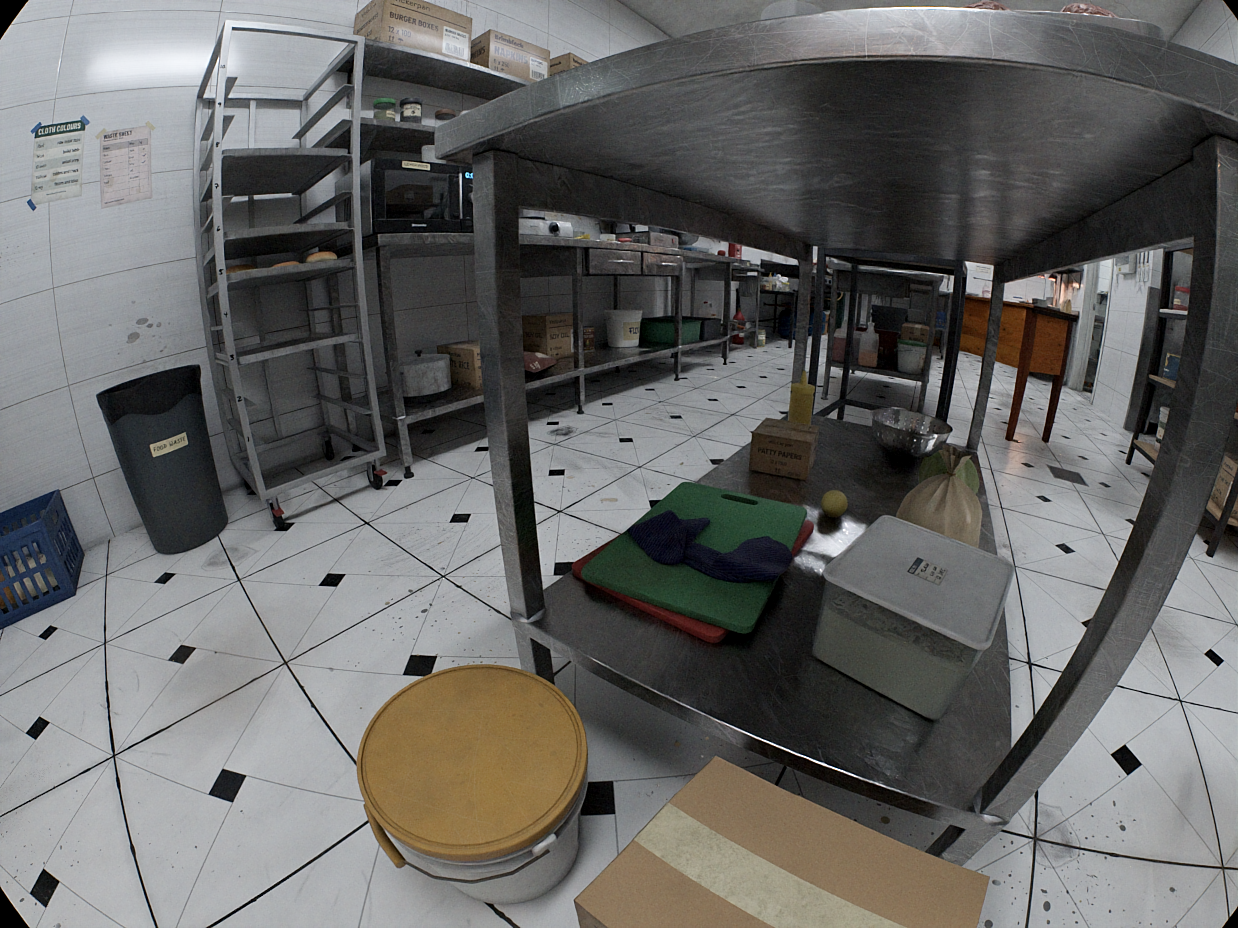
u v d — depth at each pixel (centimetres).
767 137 38.3
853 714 47.3
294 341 161.3
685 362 400.3
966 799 33.7
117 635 73.7
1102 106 14.4
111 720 52.3
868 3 216.9
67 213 75.7
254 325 152.4
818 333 179.7
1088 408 311.5
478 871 34.5
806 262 145.1
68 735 44.0
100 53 59.2
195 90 98.1
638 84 28.6
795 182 56.4
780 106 30.0
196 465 113.9
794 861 29.0
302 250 154.2
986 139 26.7
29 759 33.9
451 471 177.9
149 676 66.1
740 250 490.5
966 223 62.8
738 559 71.0
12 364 71.5
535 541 62.5
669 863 30.0
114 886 25.5
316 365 176.3
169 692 64.2
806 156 43.2
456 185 158.9
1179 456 17.3
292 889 38.7
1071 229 43.3
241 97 112.0
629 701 79.0
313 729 66.1
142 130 88.0
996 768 36.0
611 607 68.1
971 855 32.7
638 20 279.7
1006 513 139.0
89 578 90.7
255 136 126.4
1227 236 11.3
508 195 45.8
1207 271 13.5
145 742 51.6
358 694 75.6
